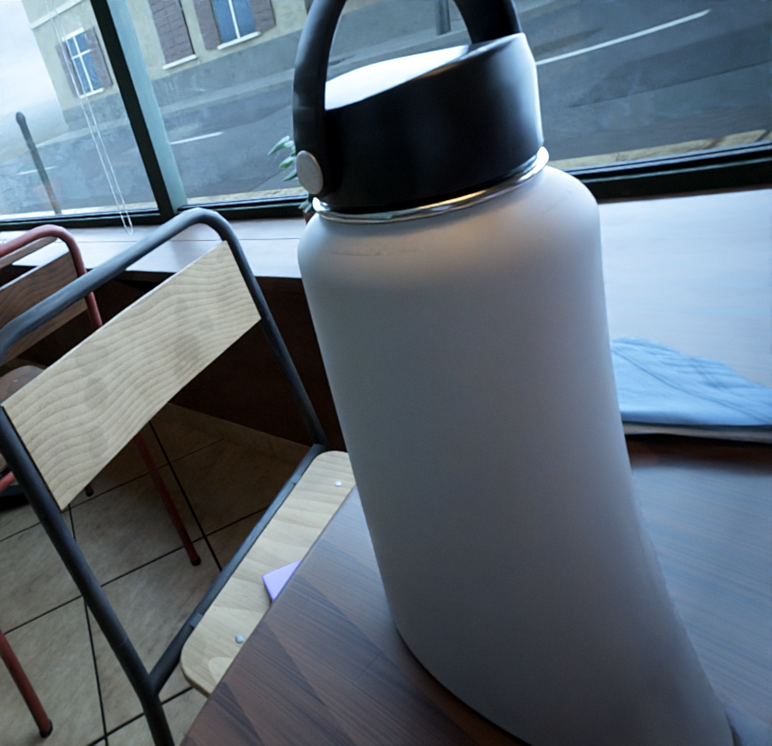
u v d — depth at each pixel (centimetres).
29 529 158.7
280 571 65.7
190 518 142.4
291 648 28.4
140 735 102.0
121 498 157.4
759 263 45.5
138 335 67.8
